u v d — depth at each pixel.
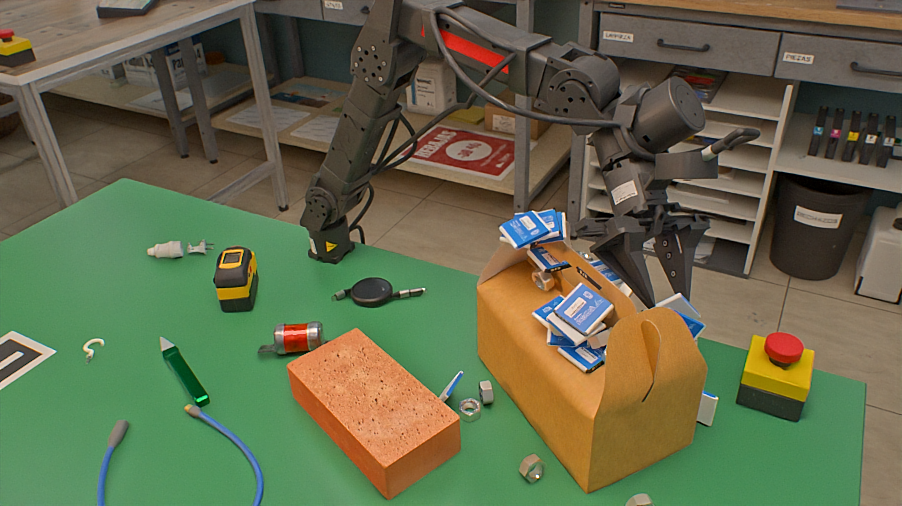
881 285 2.173
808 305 2.194
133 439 0.803
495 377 0.866
